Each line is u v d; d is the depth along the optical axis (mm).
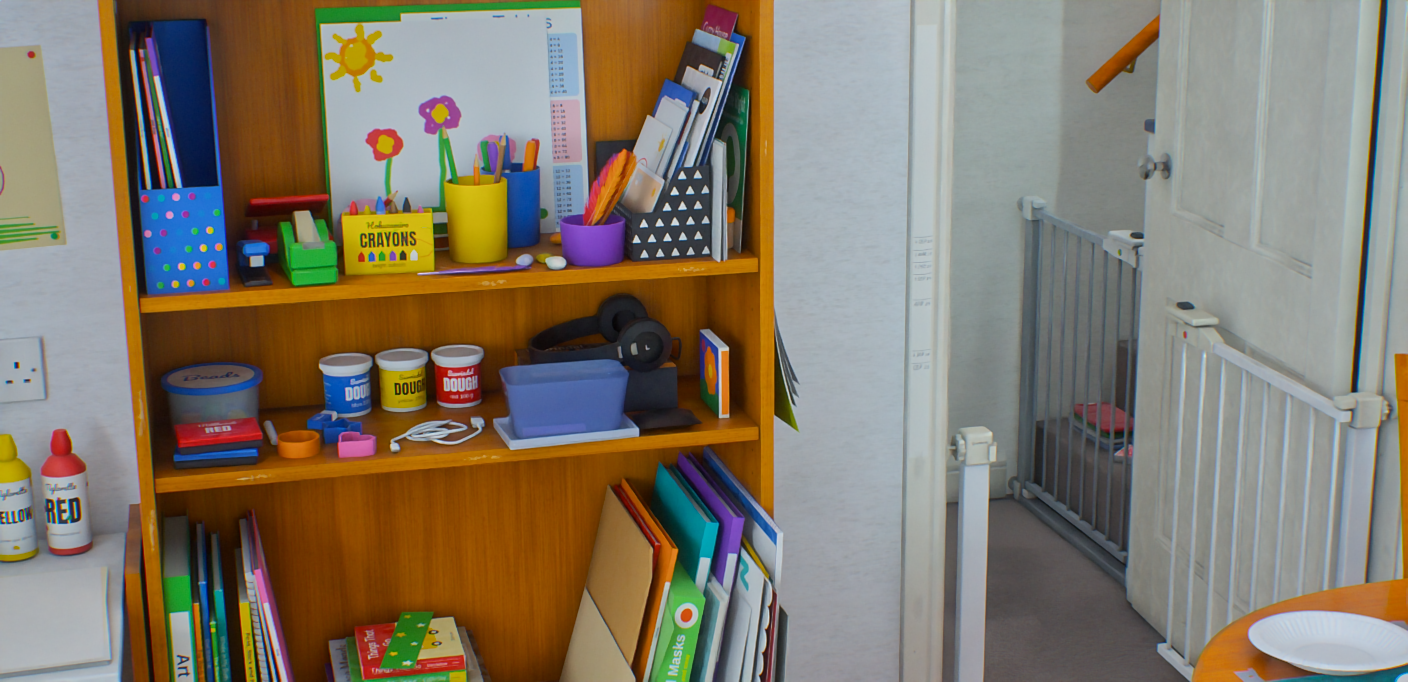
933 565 3021
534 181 2600
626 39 2697
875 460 2966
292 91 2600
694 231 2532
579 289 2766
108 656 2264
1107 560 4466
